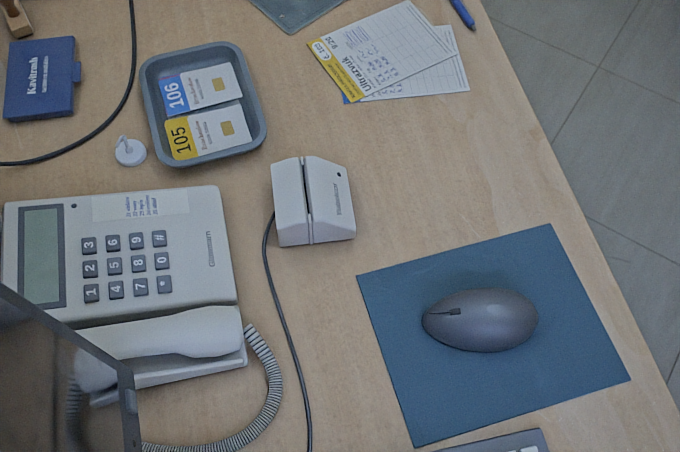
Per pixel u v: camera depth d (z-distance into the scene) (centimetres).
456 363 59.0
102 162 69.3
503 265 63.7
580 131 163.6
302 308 61.7
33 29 78.4
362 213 66.7
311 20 79.0
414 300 61.8
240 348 58.5
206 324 56.1
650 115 166.2
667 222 151.3
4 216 59.5
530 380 58.3
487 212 66.9
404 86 74.6
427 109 73.2
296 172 63.0
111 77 74.9
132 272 58.9
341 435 56.1
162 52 76.8
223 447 54.5
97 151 70.0
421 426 56.3
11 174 68.5
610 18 182.4
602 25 181.1
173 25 78.9
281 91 74.2
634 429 56.6
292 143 70.8
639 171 158.0
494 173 69.1
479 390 57.8
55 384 35.8
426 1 81.3
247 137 70.3
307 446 55.7
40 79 73.0
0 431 29.2
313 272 63.5
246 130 70.7
